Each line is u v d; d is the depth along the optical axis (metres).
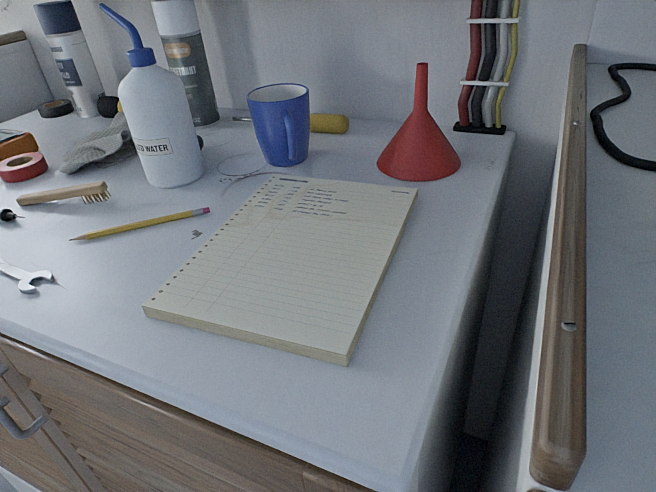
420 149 0.555
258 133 0.601
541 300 0.258
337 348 0.330
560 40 0.583
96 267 0.464
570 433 0.149
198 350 0.359
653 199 0.303
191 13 0.692
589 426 0.175
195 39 0.710
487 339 0.924
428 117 0.556
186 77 0.730
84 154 0.663
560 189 0.289
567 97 0.453
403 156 0.563
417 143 0.555
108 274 0.453
